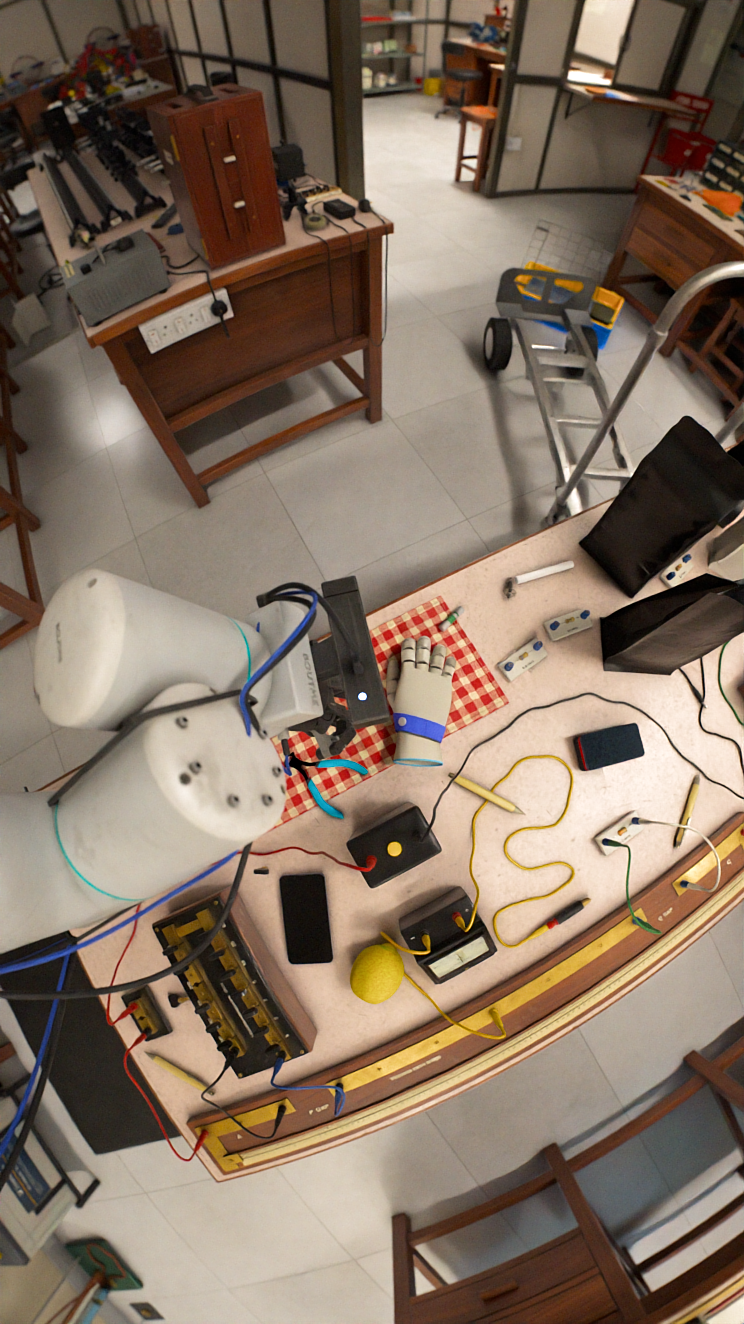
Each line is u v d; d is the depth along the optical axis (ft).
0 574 5.565
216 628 1.001
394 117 10.138
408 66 10.480
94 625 0.739
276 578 5.493
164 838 0.713
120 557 5.589
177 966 0.853
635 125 6.687
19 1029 4.073
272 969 2.035
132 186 3.441
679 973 4.331
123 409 6.267
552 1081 4.054
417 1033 1.994
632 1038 4.153
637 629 2.301
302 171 2.848
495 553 2.684
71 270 2.595
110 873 0.765
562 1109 3.951
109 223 3.391
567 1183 3.160
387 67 10.410
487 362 6.198
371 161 8.796
